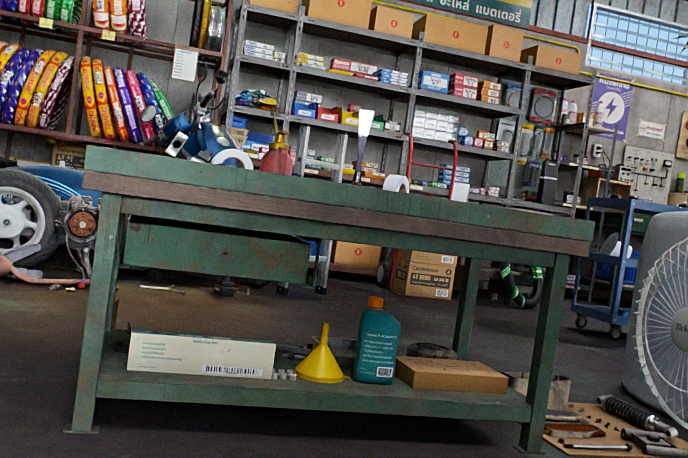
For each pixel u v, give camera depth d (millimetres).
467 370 1801
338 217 1516
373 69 5249
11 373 1758
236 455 1427
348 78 4888
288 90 4785
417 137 5061
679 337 1454
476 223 1603
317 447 1541
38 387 1679
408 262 4632
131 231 1505
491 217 1612
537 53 5326
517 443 1775
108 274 1417
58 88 4251
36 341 2106
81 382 1418
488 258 1645
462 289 2151
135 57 5427
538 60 5333
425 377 1713
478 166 6262
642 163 6679
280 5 4791
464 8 6113
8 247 4218
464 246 1626
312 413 1782
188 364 1552
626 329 4523
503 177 5747
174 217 1448
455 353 2011
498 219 1617
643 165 6683
